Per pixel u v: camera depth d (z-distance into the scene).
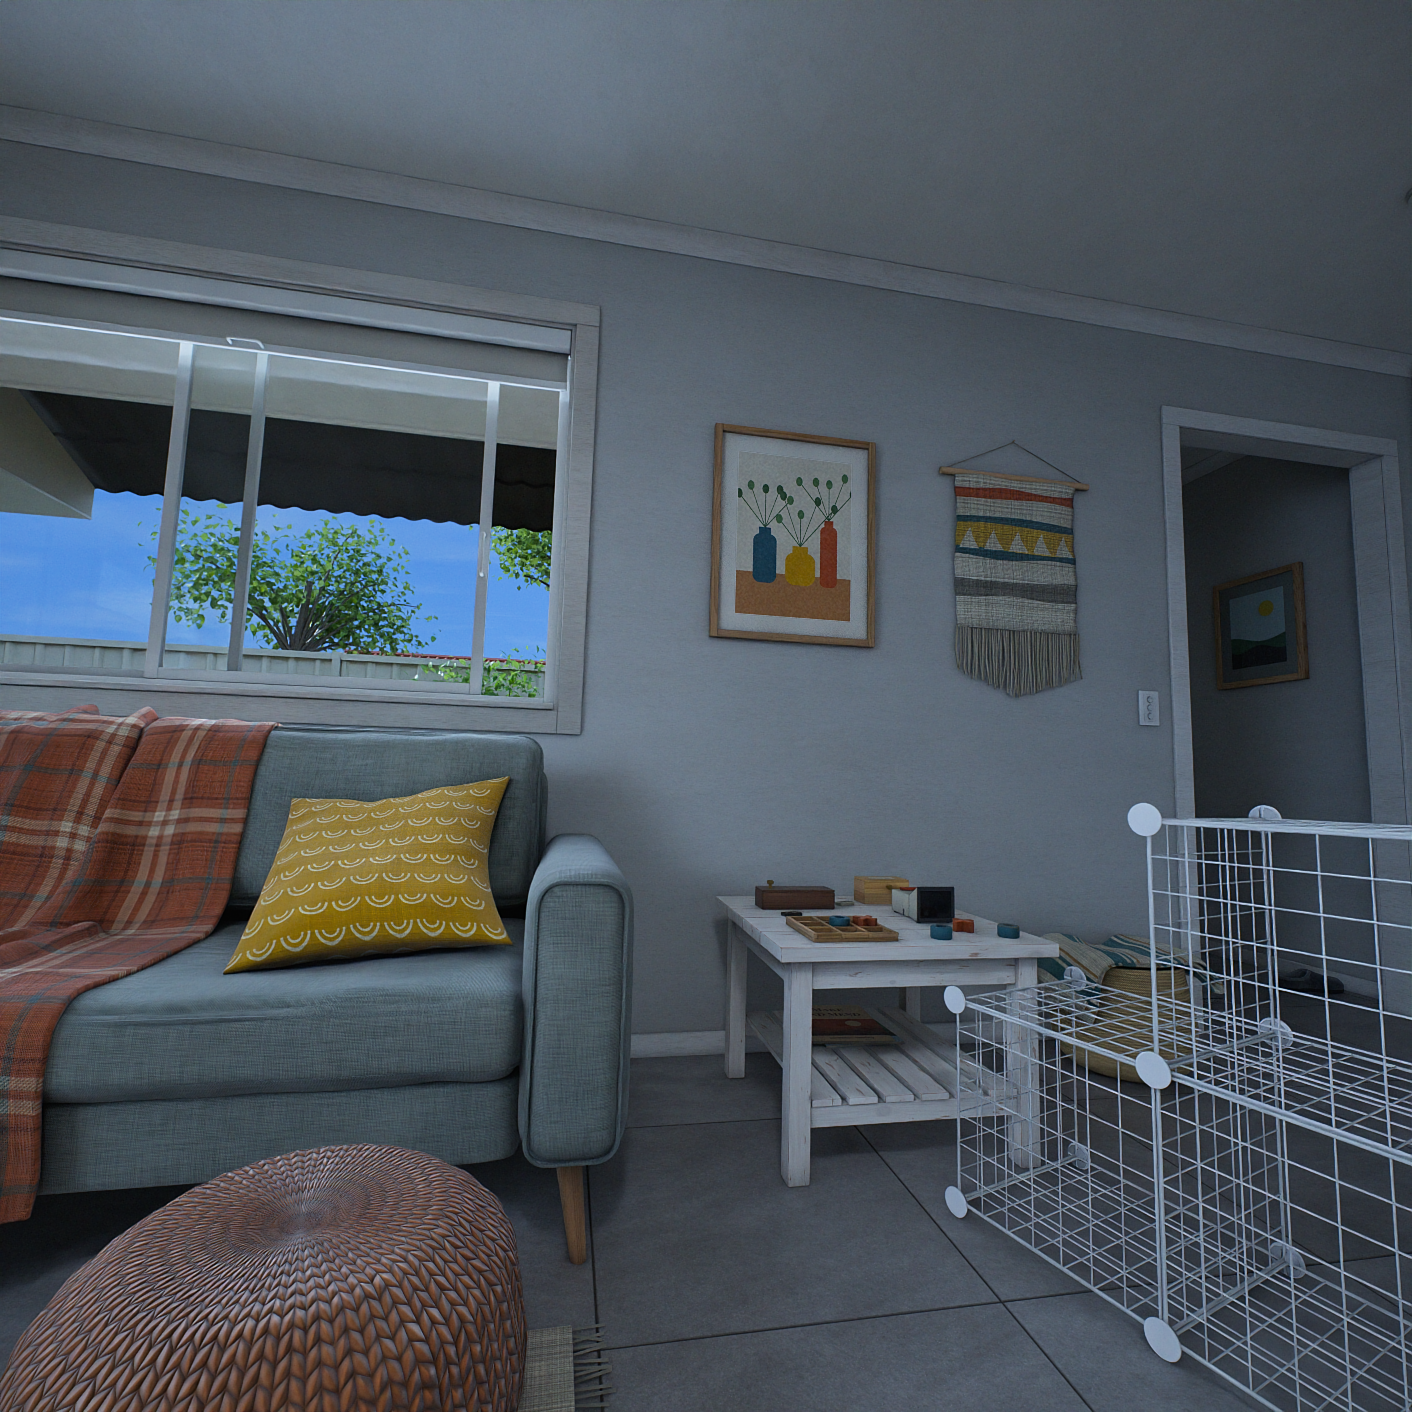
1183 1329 0.979
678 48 1.636
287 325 2.004
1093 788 2.302
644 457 2.119
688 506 2.131
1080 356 2.452
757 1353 0.949
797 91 1.729
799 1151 1.349
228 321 1.975
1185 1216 1.286
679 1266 1.114
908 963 1.436
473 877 1.339
